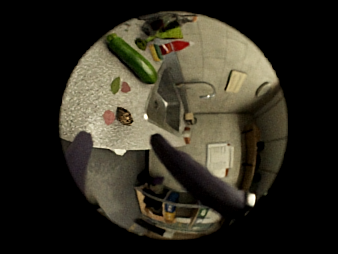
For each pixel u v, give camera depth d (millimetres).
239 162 693
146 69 112
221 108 937
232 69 279
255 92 336
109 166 496
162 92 572
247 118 832
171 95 619
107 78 59
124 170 718
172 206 513
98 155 389
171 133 409
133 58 74
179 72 449
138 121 156
